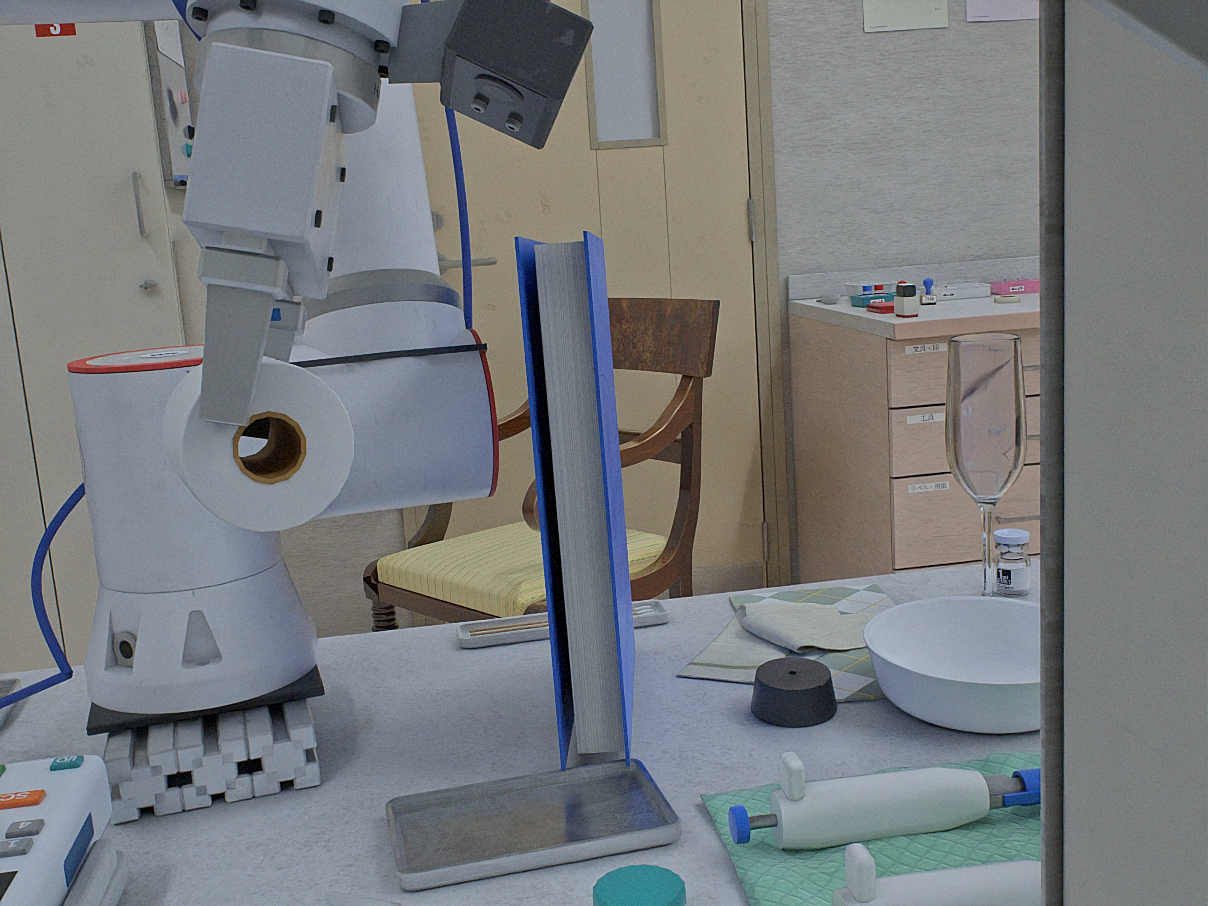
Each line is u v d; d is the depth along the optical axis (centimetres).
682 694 87.9
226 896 65.5
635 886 58.6
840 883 62.3
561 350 72.2
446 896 64.0
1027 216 320.3
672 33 298.4
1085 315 26.7
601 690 74.9
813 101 307.2
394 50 47.4
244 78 42.0
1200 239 22.6
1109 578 26.7
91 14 55.6
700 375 257.6
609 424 80.7
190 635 79.3
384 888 65.2
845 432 280.8
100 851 63.1
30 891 55.3
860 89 308.4
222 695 78.9
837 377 282.6
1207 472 23.0
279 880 66.7
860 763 75.6
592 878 64.8
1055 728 29.7
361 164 84.3
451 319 84.7
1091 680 27.9
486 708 87.9
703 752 78.5
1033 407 257.0
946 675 86.3
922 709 78.8
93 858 62.5
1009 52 312.2
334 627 312.9
